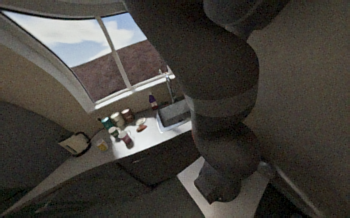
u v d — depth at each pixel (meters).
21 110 0.797
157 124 0.942
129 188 0.952
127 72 4.130
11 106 0.779
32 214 0.862
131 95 1.107
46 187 0.630
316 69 0.448
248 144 0.212
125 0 0.104
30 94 0.783
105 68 3.714
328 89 0.447
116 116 1.004
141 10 0.099
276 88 0.600
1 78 0.723
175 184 1.190
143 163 0.866
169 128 0.853
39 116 0.847
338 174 0.553
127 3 0.105
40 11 0.702
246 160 0.201
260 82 0.702
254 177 0.440
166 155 0.942
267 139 0.802
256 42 0.605
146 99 1.190
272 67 0.576
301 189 0.724
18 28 0.724
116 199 0.986
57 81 0.783
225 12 0.167
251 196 0.389
